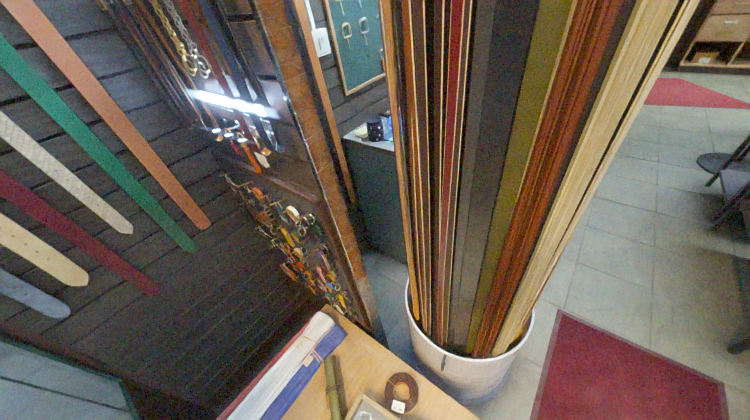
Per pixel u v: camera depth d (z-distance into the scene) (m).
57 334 0.660
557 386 1.071
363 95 1.239
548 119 0.279
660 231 1.572
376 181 1.277
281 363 0.877
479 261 0.466
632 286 1.347
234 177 0.813
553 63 0.265
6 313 0.582
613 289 1.346
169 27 0.443
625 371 1.082
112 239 0.684
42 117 0.533
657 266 1.410
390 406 0.774
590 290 1.356
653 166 2.016
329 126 1.089
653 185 1.865
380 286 1.516
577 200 0.370
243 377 1.220
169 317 0.866
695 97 2.737
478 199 0.381
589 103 0.323
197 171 0.789
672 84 3.029
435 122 0.339
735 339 1.124
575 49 0.236
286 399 0.817
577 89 0.256
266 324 1.230
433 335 0.868
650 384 1.041
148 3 0.490
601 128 0.294
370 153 1.176
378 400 0.812
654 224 1.615
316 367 0.877
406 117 0.448
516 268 0.460
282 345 1.330
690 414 0.964
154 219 0.716
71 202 0.604
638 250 1.495
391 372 0.864
